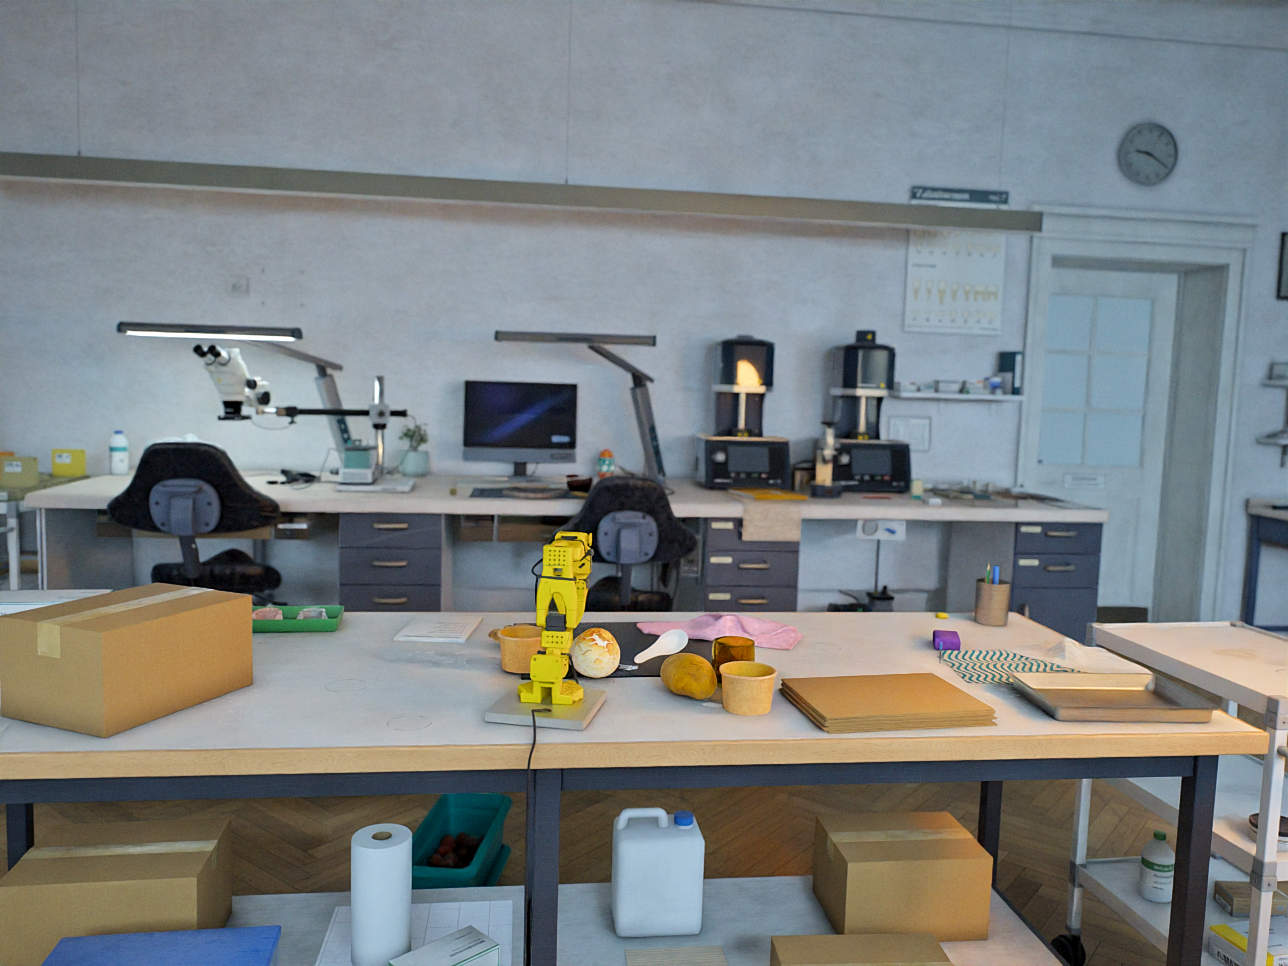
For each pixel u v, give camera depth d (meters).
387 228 4.569
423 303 4.622
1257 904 1.876
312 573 4.537
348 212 4.540
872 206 4.116
